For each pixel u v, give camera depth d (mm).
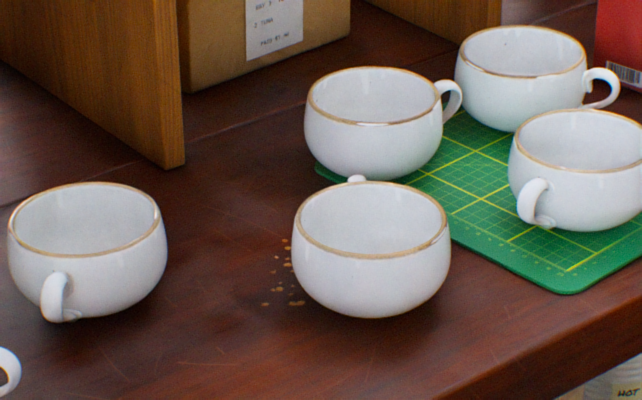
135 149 1152
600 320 962
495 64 1209
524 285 991
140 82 1113
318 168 1122
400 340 939
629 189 1003
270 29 1260
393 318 960
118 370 916
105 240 1010
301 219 965
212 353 930
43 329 954
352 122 1059
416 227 995
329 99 1134
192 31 1206
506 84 1122
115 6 1106
